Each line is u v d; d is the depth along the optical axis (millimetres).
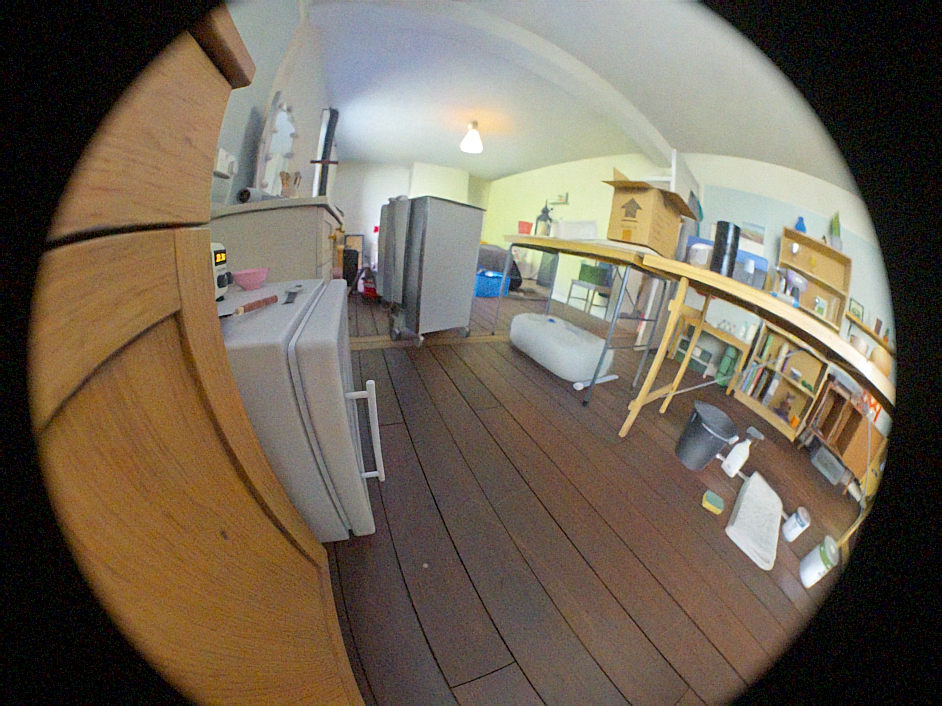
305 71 678
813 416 560
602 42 518
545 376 1345
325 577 264
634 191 735
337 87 1321
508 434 888
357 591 354
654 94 826
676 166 1200
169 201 53
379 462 410
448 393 1090
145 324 56
